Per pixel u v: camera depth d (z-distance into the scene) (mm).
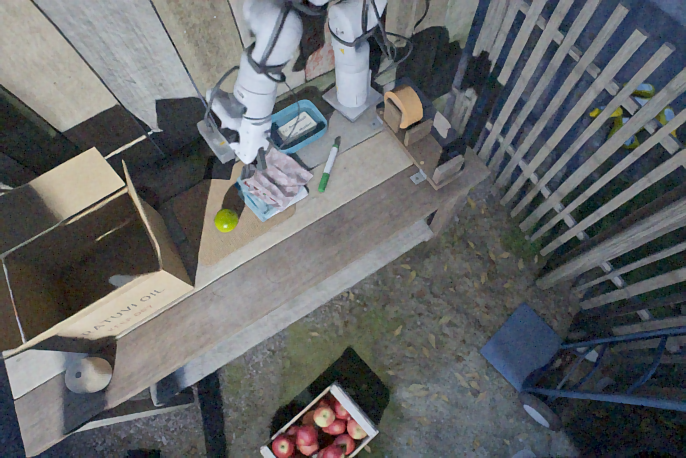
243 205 1004
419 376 1633
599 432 1537
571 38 1074
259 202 998
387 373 1637
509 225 1898
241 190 1017
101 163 767
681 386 1604
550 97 2212
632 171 2029
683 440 1526
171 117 976
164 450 1502
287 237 981
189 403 1520
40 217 761
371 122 1106
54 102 745
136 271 934
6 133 736
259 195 1004
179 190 1024
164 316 898
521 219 1910
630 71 2317
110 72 769
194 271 941
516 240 1868
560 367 1642
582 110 1182
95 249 931
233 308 908
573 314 1731
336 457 1309
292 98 1140
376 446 1525
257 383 1614
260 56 546
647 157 2067
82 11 642
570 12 2516
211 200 1009
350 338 1692
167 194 1020
